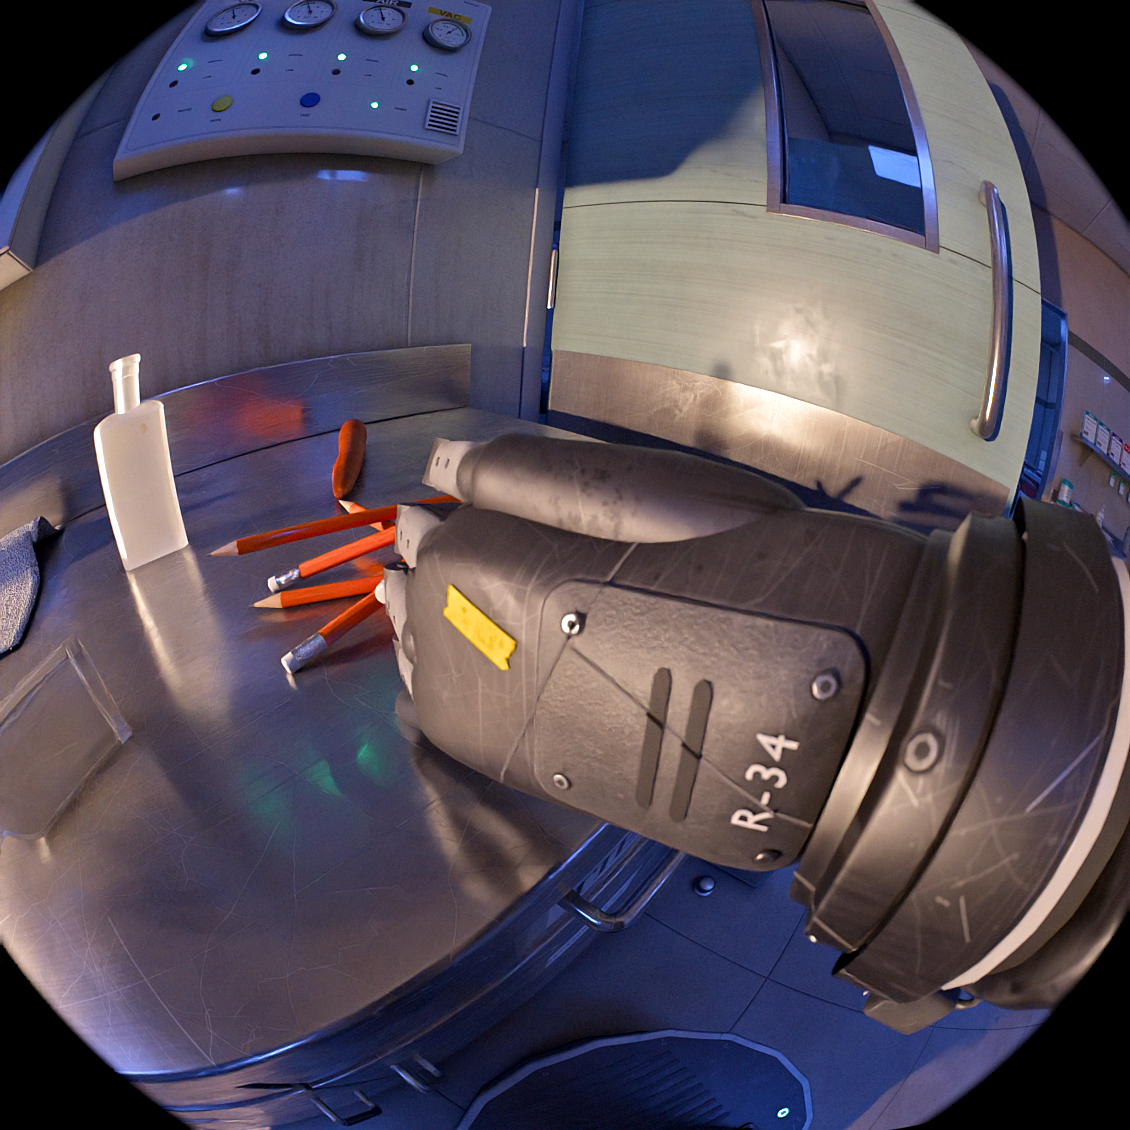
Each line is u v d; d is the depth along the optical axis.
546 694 0.060
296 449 0.406
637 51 0.326
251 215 0.279
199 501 0.286
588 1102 0.243
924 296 0.304
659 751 0.050
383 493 0.310
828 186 1.062
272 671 0.150
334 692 0.147
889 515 0.431
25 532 0.165
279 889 0.080
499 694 0.067
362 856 0.096
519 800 0.120
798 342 0.438
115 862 0.060
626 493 0.060
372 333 0.467
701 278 0.484
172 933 0.052
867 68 0.542
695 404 0.561
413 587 0.078
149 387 0.287
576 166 0.510
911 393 0.365
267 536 0.185
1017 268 0.187
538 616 0.061
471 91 0.307
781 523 0.050
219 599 0.184
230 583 0.197
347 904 0.082
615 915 0.146
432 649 0.076
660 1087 0.259
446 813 0.113
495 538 0.068
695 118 0.361
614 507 0.060
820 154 0.992
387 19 0.153
